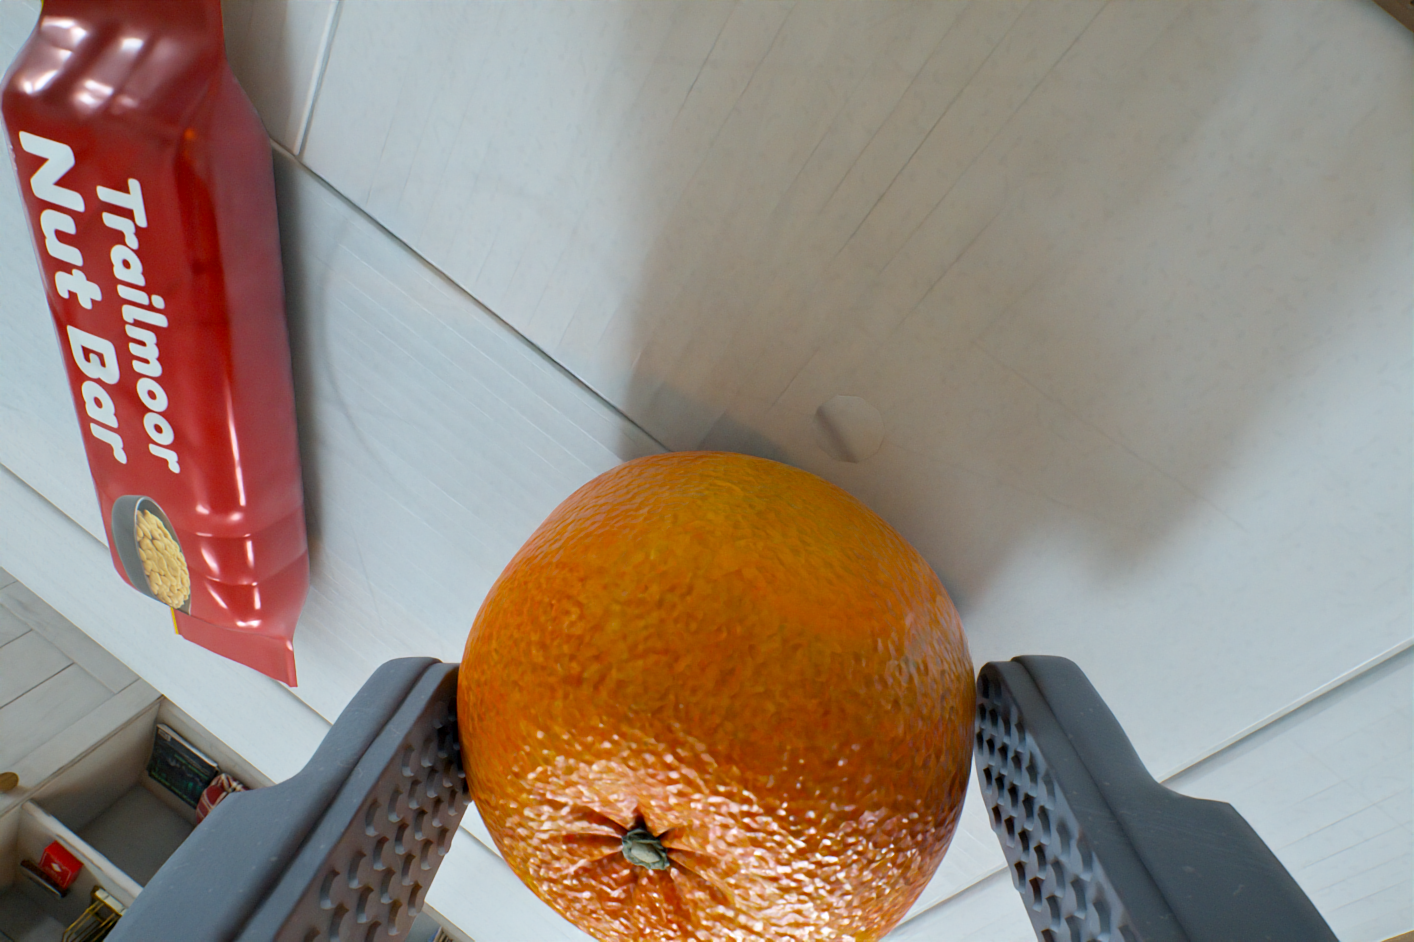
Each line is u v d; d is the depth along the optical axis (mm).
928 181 87
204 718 193
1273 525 90
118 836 1721
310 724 178
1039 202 84
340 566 150
